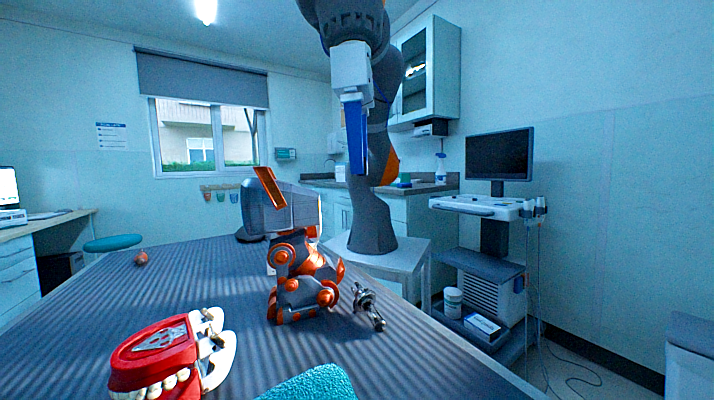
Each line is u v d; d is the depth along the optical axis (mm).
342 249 1003
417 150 2104
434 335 313
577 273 1212
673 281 954
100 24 2155
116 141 2270
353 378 252
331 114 3528
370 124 815
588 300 1182
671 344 771
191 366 259
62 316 380
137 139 2354
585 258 1181
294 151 3153
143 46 2335
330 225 2500
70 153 2111
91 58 2150
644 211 1006
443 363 268
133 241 1901
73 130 2115
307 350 293
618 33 1034
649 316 1015
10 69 1908
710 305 885
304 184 3148
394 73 714
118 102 2264
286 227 347
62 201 2103
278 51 2736
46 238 2014
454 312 1298
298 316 348
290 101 3177
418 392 234
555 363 1178
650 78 968
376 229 947
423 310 1117
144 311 387
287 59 2939
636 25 989
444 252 1403
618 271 1085
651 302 1007
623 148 1045
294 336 319
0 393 247
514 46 1386
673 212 942
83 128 2148
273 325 343
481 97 1576
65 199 2112
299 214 355
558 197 1257
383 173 940
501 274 1101
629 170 1034
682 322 817
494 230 1309
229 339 252
